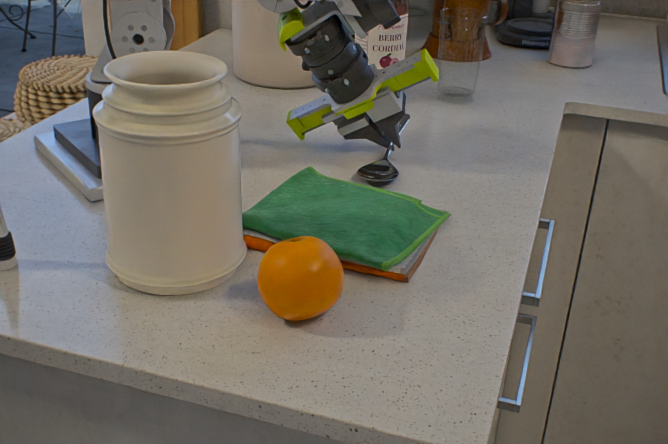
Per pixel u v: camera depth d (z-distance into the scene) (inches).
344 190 33.62
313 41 33.85
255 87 47.51
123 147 25.21
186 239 26.49
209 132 25.22
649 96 49.09
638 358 54.41
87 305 26.77
